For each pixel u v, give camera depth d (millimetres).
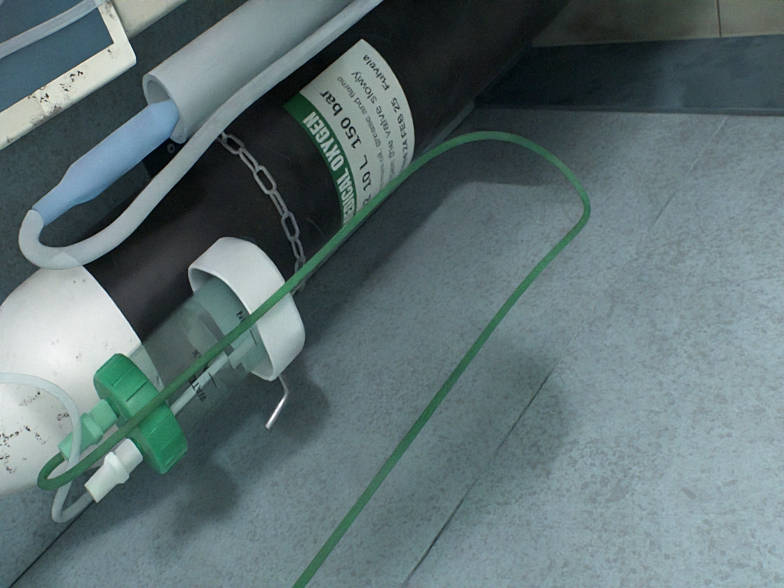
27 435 520
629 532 478
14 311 534
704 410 524
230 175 604
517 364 632
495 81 1047
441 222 850
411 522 553
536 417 581
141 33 692
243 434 710
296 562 569
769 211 648
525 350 640
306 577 555
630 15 961
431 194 908
